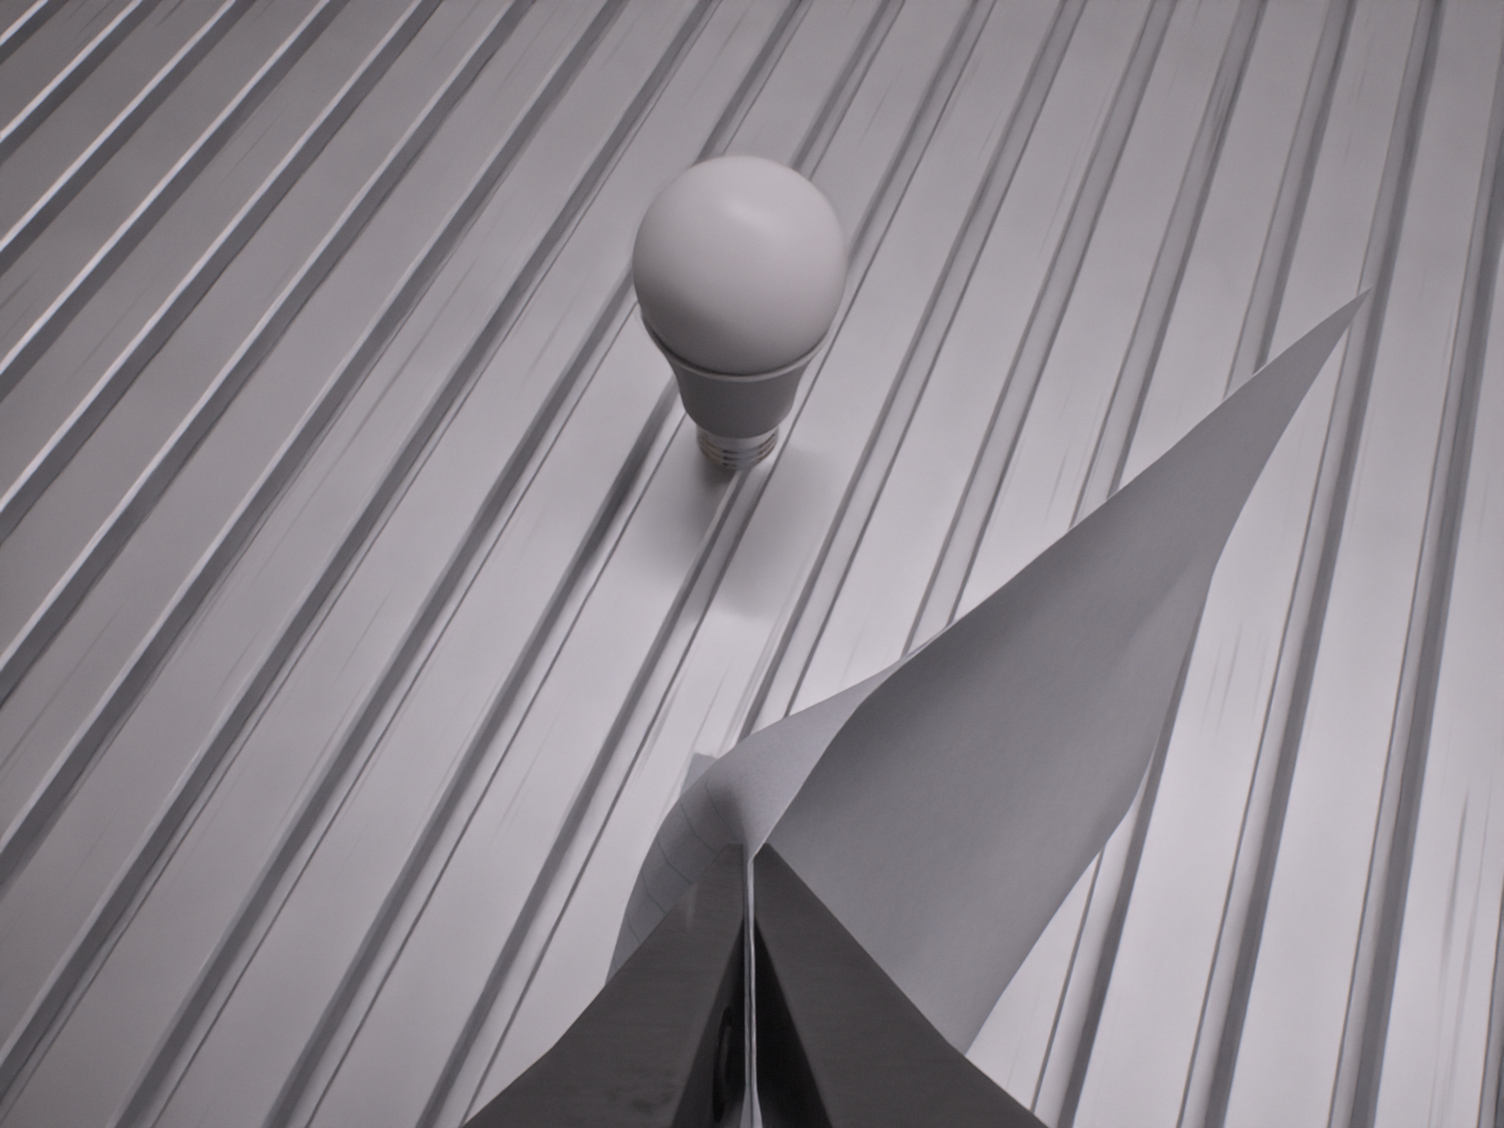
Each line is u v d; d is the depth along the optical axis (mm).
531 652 382
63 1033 322
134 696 380
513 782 357
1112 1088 320
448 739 363
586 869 345
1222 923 341
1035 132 489
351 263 450
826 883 210
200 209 462
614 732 366
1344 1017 329
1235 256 459
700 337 323
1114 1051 324
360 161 475
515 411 420
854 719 166
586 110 491
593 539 402
